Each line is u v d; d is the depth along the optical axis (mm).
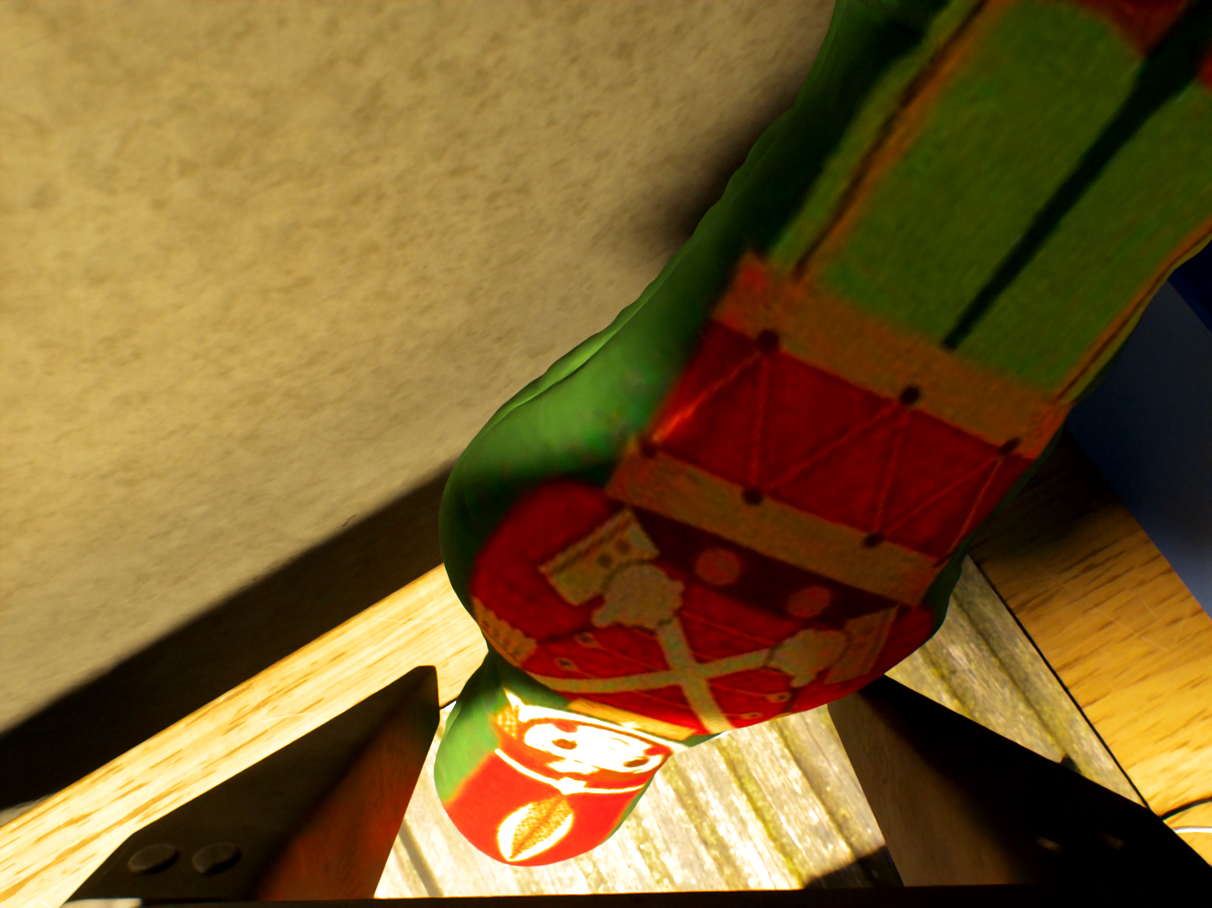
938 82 79
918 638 124
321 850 102
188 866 89
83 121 124
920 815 110
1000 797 96
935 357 93
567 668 125
